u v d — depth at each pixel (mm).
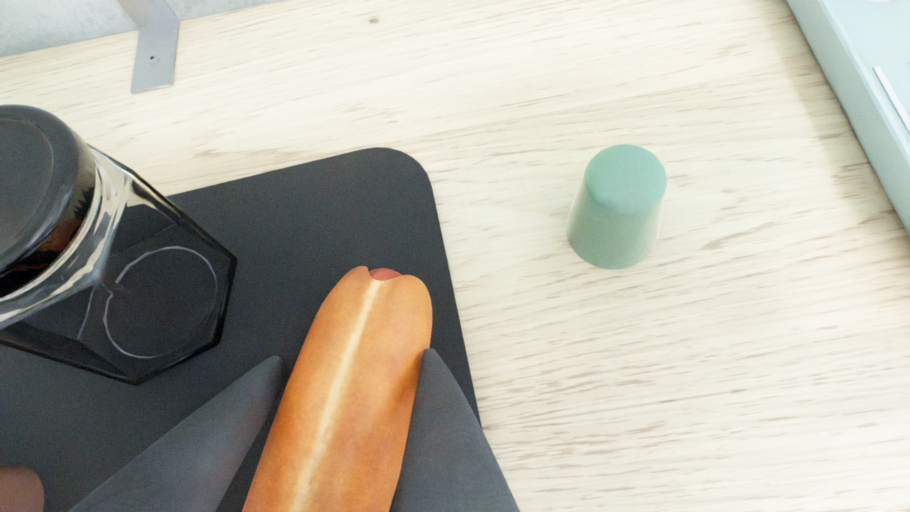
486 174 260
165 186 281
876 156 229
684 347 217
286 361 233
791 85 258
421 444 153
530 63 282
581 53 281
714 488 197
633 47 278
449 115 276
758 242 230
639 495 199
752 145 248
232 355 237
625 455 205
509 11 298
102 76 318
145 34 325
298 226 258
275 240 257
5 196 163
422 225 250
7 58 335
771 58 265
